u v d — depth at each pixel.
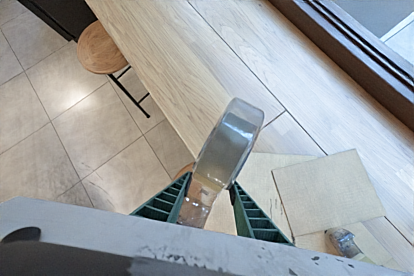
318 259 0.052
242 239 0.054
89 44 0.902
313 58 0.511
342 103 0.476
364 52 0.446
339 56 0.482
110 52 0.880
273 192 0.438
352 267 0.052
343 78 0.491
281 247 0.054
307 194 0.424
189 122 0.502
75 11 1.357
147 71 0.550
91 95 1.496
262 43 0.536
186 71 0.538
